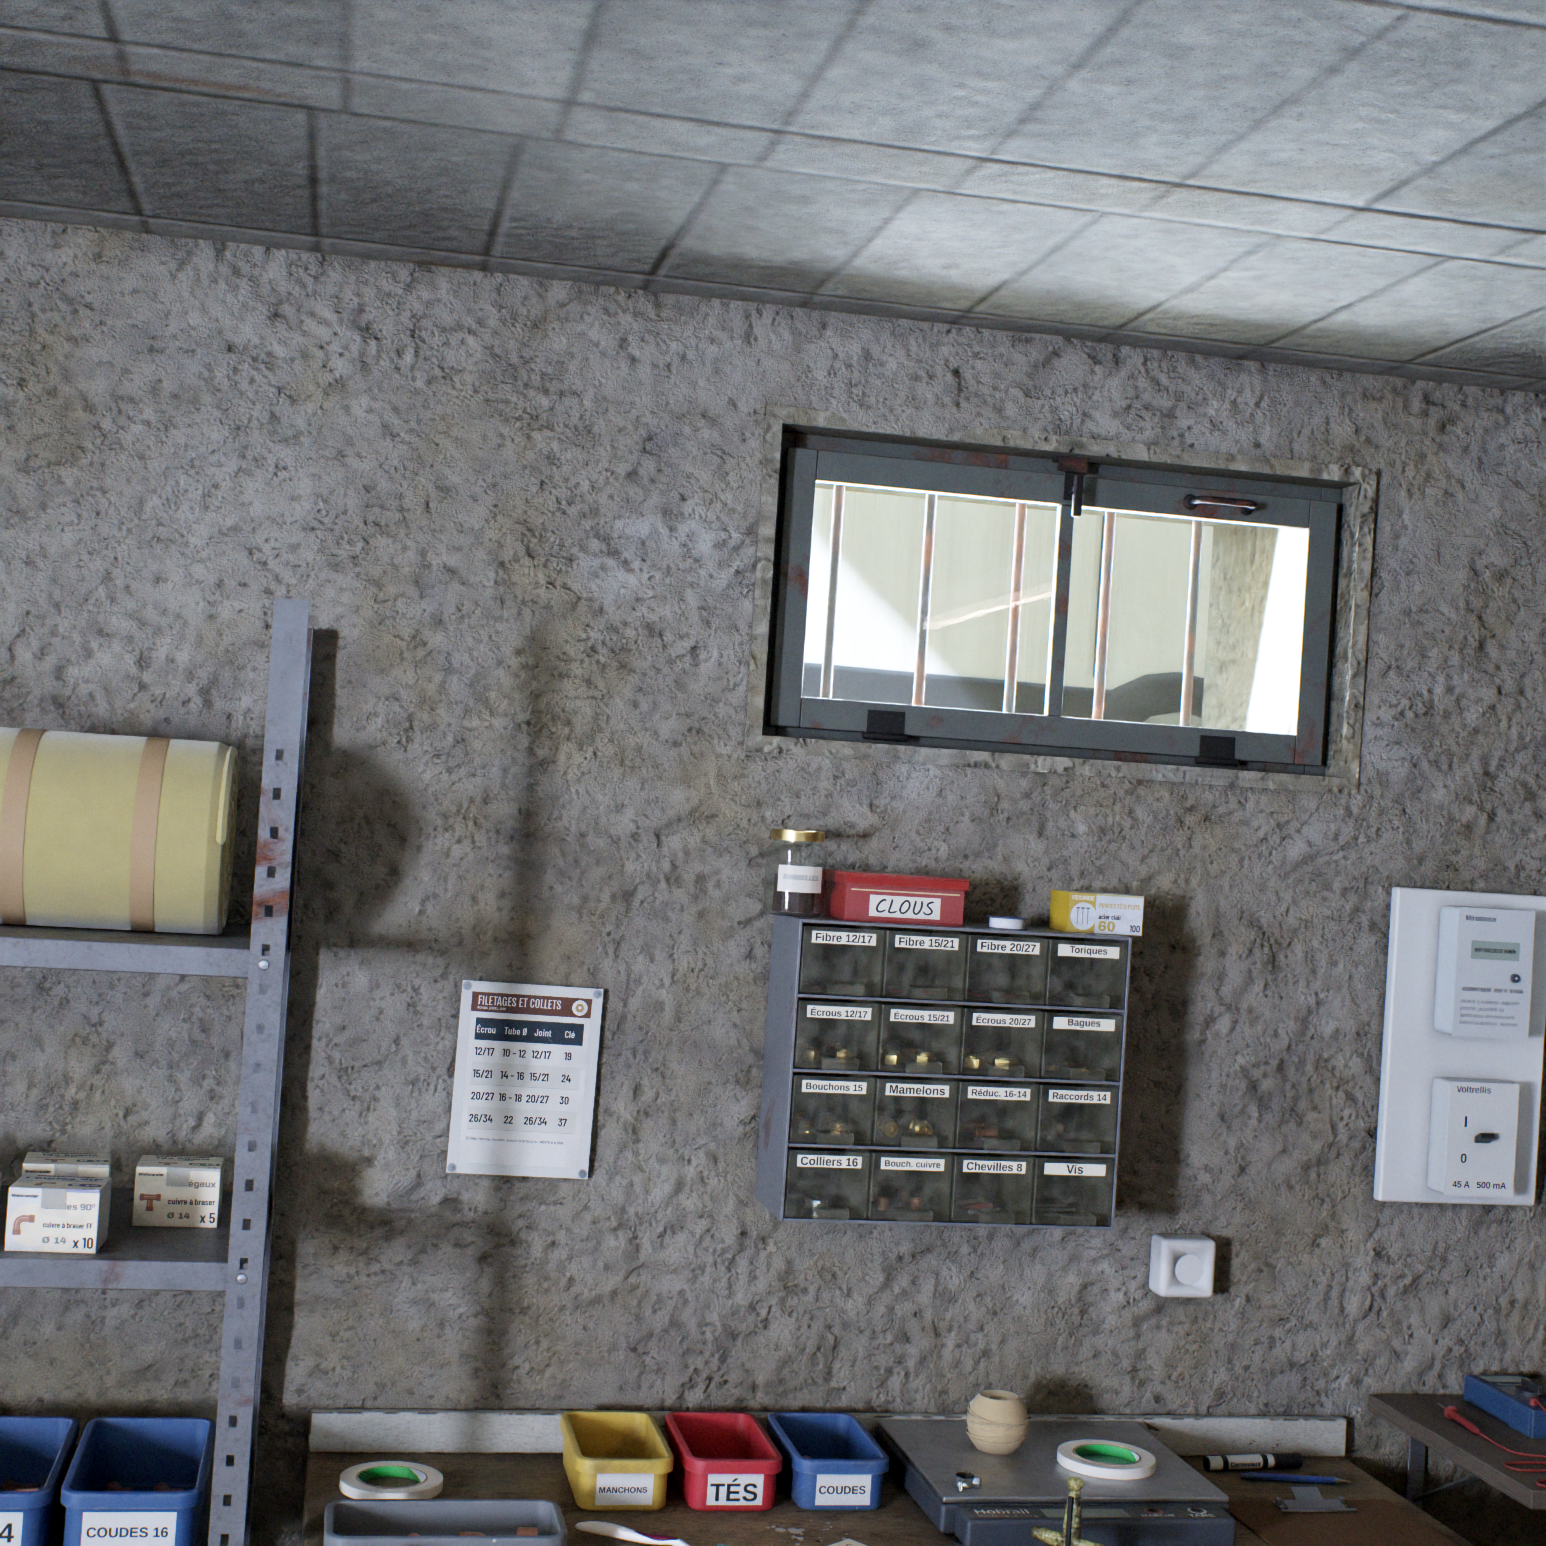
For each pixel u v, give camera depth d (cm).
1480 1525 287.5
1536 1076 286.6
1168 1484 248.2
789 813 268.8
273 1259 255.6
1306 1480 268.2
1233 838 281.3
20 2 179.5
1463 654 288.1
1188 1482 249.5
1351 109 184.2
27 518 251.3
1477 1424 271.6
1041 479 279.0
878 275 250.8
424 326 260.3
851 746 270.2
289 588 256.6
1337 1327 284.0
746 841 267.3
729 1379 267.3
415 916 259.6
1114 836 277.6
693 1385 266.5
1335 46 170.0
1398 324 257.8
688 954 266.4
